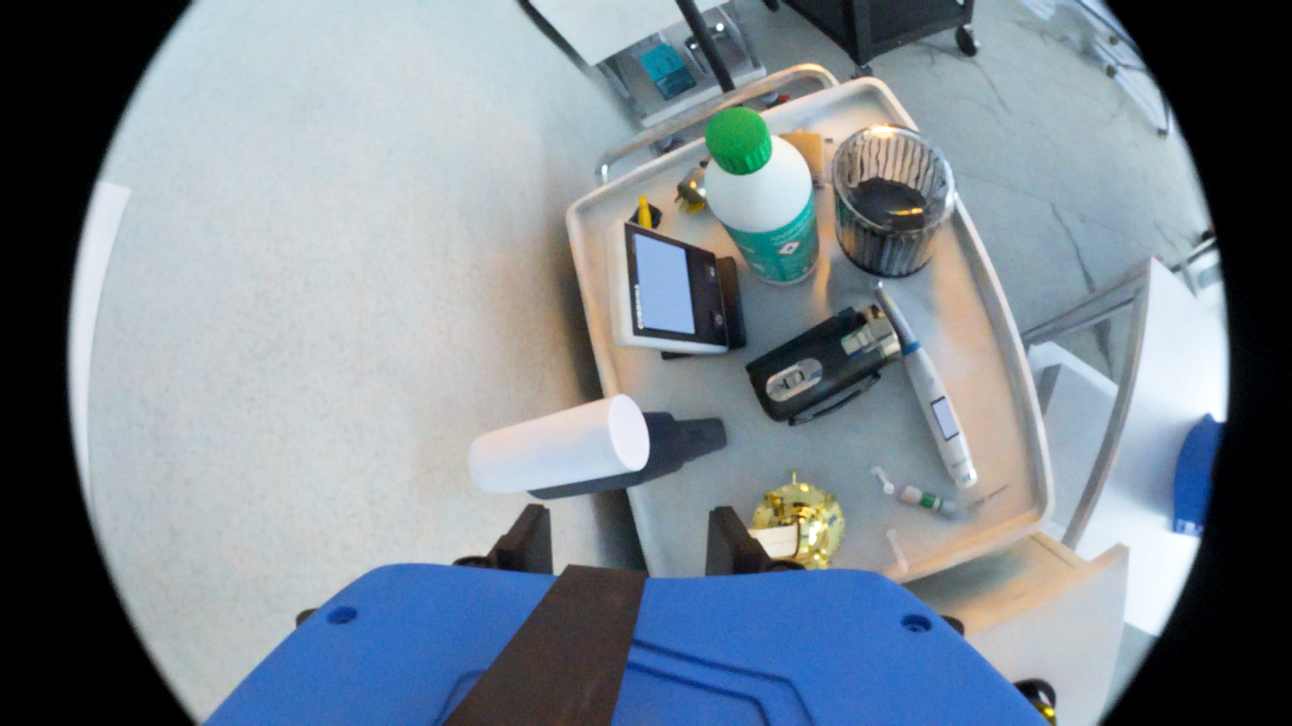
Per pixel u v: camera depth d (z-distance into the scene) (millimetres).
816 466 354
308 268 217
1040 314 839
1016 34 819
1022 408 272
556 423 198
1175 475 203
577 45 826
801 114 387
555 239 548
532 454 198
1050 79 772
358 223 264
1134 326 295
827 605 53
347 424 220
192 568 94
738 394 393
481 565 91
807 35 1213
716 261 393
